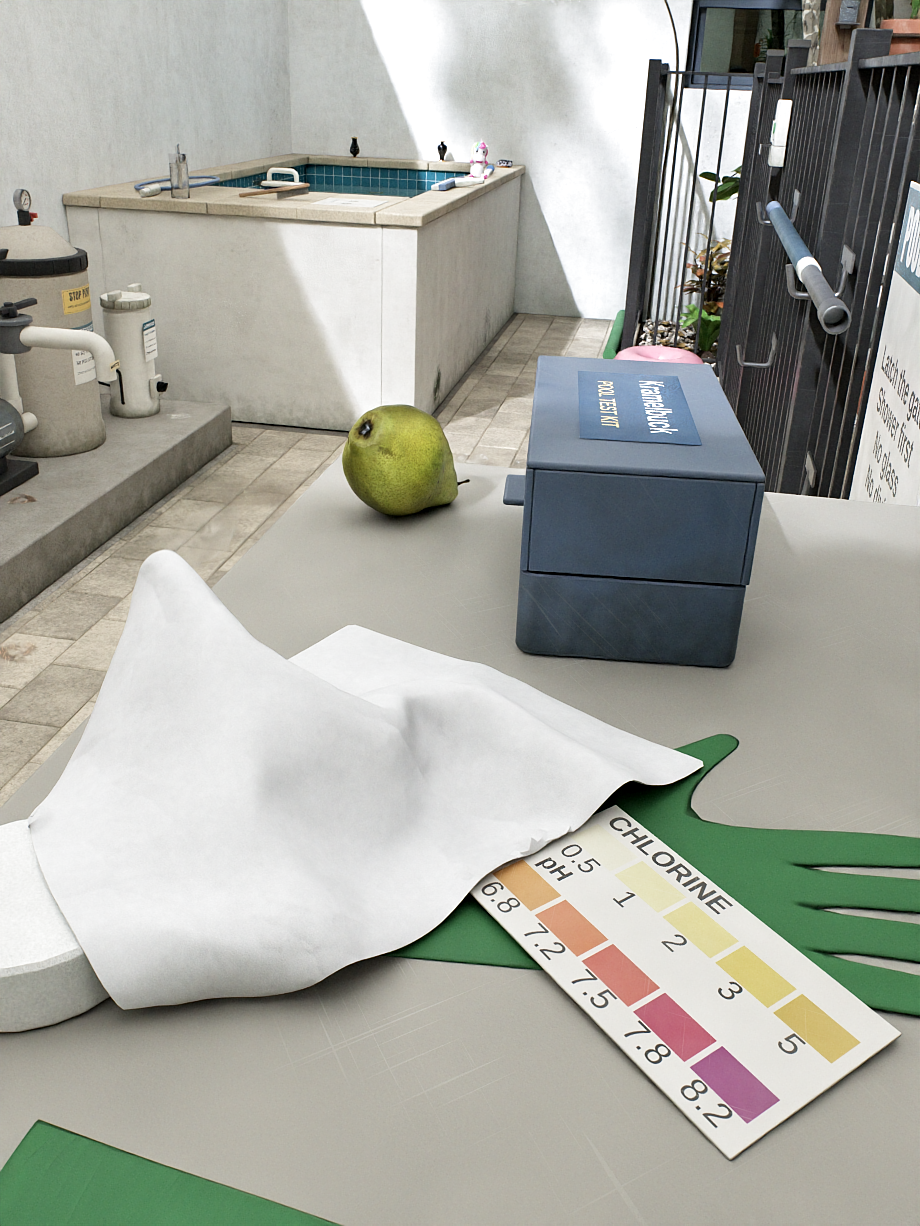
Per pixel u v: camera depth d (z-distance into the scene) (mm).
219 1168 295
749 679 546
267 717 396
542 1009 349
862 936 381
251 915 344
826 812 448
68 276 3067
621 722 506
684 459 527
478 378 4793
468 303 4748
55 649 2470
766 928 376
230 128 5190
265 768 386
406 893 389
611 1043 337
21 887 353
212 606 430
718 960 363
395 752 417
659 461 523
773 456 2296
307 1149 301
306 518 720
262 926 342
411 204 3910
